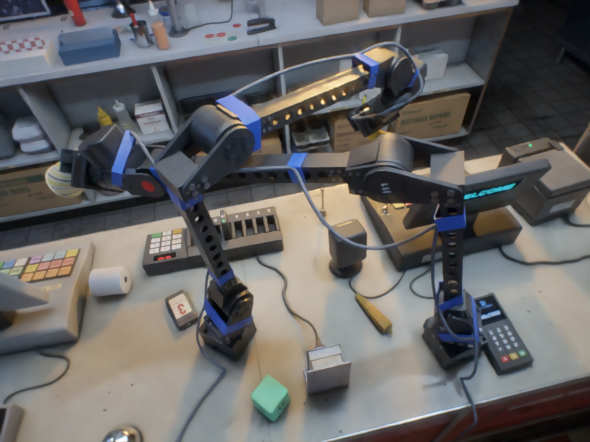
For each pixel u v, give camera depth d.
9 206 2.329
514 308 0.960
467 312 0.753
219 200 2.546
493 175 0.846
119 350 0.952
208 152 0.563
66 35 1.806
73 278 1.021
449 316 0.751
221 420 0.837
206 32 1.949
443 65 2.345
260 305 1.007
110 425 0.844
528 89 3.129
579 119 2.852
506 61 3.415
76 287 1.008
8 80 1.773
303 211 1.204
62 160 0.745
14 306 0.888
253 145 0.582
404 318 0.961
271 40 1.883
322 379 0.803
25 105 2.140
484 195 0.901
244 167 0.621
